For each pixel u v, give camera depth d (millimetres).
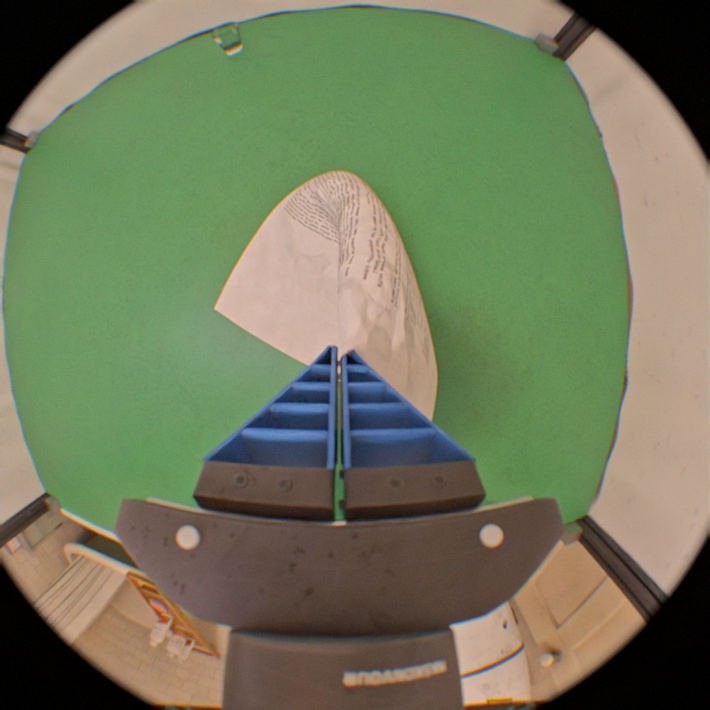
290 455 91
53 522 645
